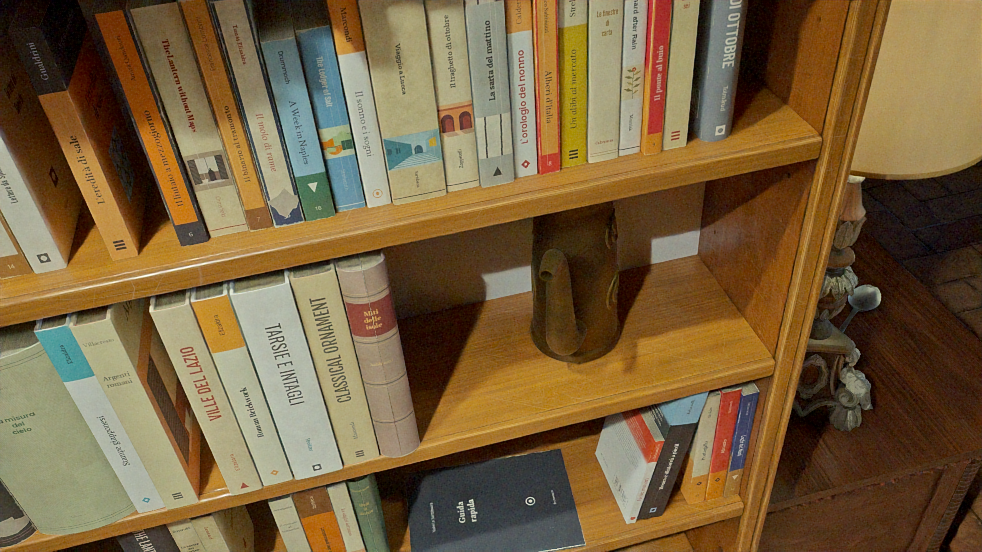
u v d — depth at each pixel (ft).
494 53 1.998
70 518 2.485
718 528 3.765
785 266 2.670
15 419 2.206
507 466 3.614
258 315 2.188
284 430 2.473
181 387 2.673
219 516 2.923
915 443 4.220
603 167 2.263
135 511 2.576
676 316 3.066
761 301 2.884
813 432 4.319
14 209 1.961
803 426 4.353
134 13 1.764
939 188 10.114
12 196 1.940
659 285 3.204
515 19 1.975
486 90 2.053
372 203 2.189
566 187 2.201
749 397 3.048
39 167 2.050
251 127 1.970
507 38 2.000
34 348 2.114
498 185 2.233
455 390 2.865
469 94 2.064
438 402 2.828
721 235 3.086
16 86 2.012
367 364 2.395
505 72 2.036
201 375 2.265
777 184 2.610
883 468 4.120
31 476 2.349
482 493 3.516
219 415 2.372
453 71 2.014
